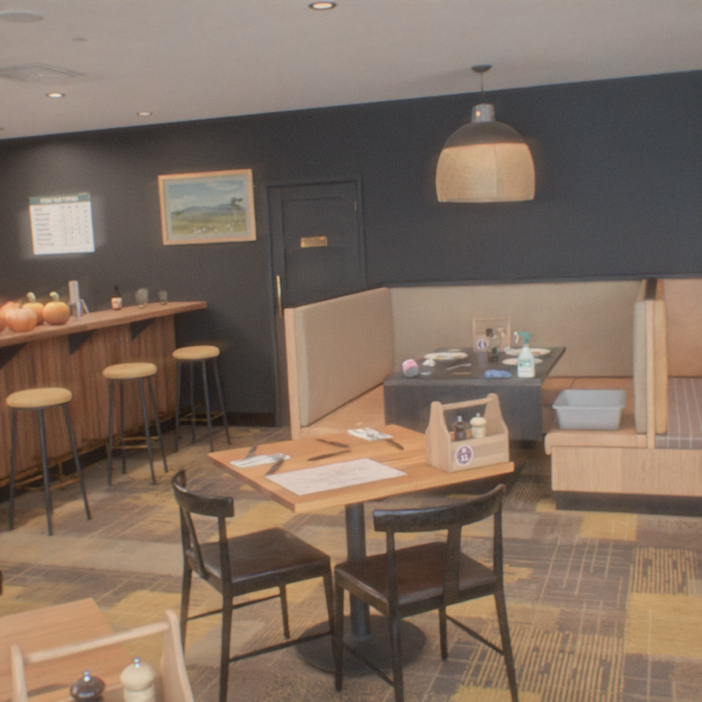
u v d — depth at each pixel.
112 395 6.081
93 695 1.420
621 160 6.606
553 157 6.754
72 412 6.494
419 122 7.036
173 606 4.007
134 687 1.457
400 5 4.165
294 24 4.430
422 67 5.752
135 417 7.267
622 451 4.927
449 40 4.981
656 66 6.150
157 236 7.884
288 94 6.555
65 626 2.026
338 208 7.349
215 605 3.995
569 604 3.819
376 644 3.472
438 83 6.401
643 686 3.114
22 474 5.631
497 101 6.830
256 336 7.708
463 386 5.107
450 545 2.812
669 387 6.238
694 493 4.837
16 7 3.873
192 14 4.140
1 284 8.465
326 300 5.955
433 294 7.068
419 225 7.140
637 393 4.864
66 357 6.433
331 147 7.286
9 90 5.834
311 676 3.303
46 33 4.361
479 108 5.802
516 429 5.043
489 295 6.929
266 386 7.739
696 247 6.521
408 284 7.080
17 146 8.217
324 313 5.771
